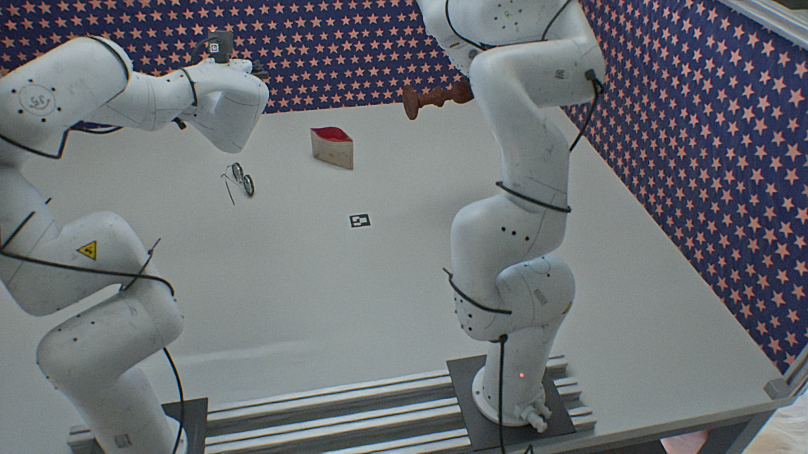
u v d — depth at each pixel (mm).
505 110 671
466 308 759
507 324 754
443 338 1124
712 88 1166
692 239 1283
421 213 1426
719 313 1183
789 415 1788
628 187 1518
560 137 689
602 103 1599
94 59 713
